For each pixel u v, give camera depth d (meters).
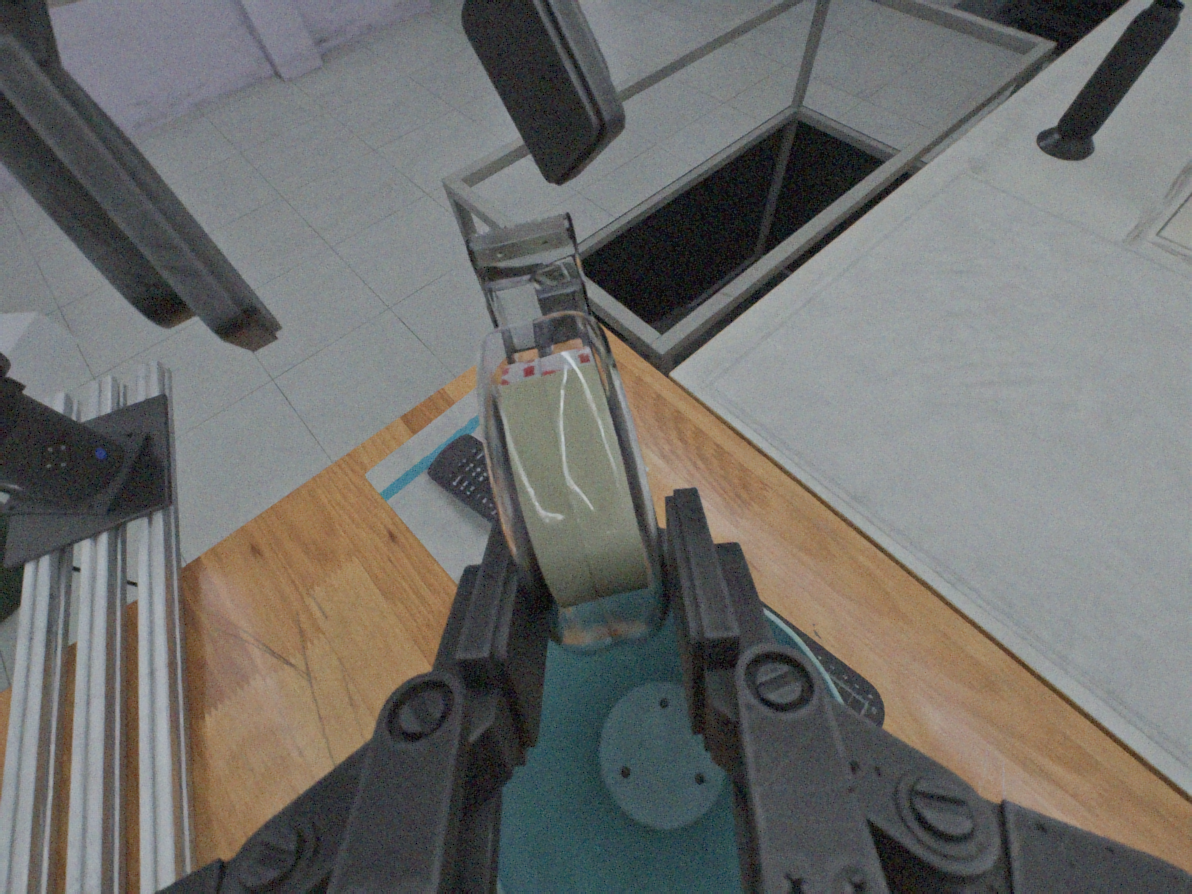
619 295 1.179
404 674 0.377
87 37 1.882
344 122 2.111
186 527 1.267
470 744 0.072
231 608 0.406
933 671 0.363
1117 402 0.459
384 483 0.452
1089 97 0.582
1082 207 0.585
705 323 0.558
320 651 0.387
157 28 1.986
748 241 1.456
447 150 1.985
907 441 0.450
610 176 1.864
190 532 1.260
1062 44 2.100
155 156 2.052
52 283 1.717
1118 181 0.604
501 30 0.101
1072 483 0.425
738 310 1.425
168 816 0.323
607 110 0.097
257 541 0.432
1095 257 0.545
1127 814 0.320
